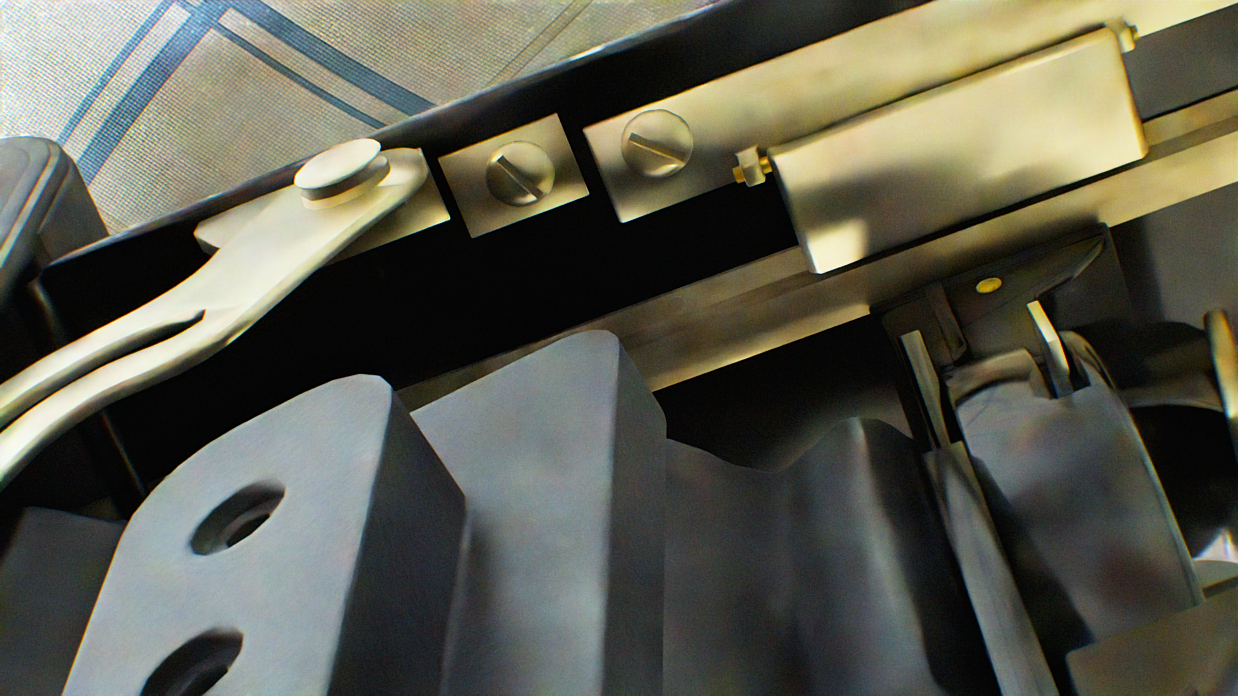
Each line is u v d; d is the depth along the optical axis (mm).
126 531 109
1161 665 95
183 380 172
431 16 200
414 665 94
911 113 162
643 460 109
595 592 96
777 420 176
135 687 94
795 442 177
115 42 202
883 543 123
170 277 168
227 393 173
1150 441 156
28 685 132
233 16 201
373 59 202
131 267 168
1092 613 117
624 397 111
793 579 129
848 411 176
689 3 200
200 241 162
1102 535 119
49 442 141
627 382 113
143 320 151
